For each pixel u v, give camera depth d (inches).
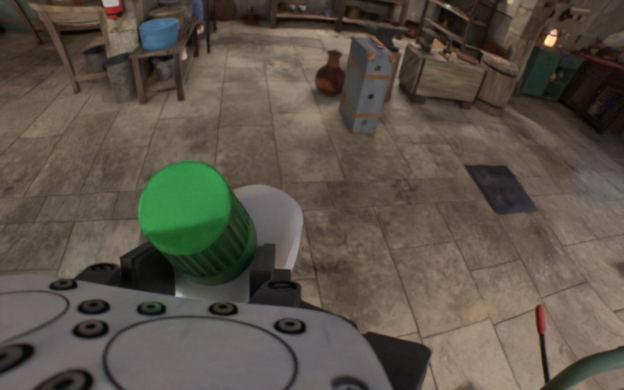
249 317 2.28
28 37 149.30
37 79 112.09
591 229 82.93
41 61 126.56
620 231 84.13
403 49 173.42
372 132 100.08
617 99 144.93
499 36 129.42
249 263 4.96
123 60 96.93
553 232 79.68
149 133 89.16
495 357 52.13
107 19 86.22
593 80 145.82
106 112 96.27
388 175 87.26
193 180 3.60
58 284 2.16
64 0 86.87
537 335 55.61
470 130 113.63
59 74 116.95
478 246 72.71
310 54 145.12
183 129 91.95
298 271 63.19
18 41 142.83
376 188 82.94
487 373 49.74
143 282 4.08
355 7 180.40
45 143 81.47
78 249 58.29
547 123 138.97
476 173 94.04
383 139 99.53
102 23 88.70
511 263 69.75
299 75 125.95
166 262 5.04
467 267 68.12
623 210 93.31
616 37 146.53
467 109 126.32
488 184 91.18
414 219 76.73
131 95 100.26
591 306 61.76
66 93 104.60
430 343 54.39
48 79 112.80
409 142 100.60
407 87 119.87
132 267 3.88
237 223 3.91
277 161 86.02
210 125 94.58
